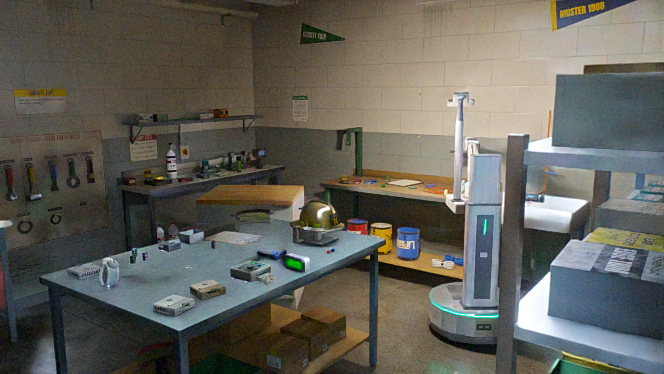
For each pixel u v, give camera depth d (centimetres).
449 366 355.3
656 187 241.3
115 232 515.3
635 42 406.5
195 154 581.7
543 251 469.5
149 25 521.4
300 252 315.3
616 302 115.1
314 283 505.2
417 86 515.5
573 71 433.8
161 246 324.2
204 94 583.0
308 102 595.4
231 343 344.5
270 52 616.6
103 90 491.2
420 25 504.1
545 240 467.0
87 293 256.1
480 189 365.7
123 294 254.2
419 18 503.6
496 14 462.2
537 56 447.9
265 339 317.7
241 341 348.3
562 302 121.2
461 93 370.1
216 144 603.8
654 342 110.9
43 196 456.0
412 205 538.4
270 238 344.9
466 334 377.0
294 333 326.4
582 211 417.1
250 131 643.9
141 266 293.5
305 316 349.9
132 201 526.4
